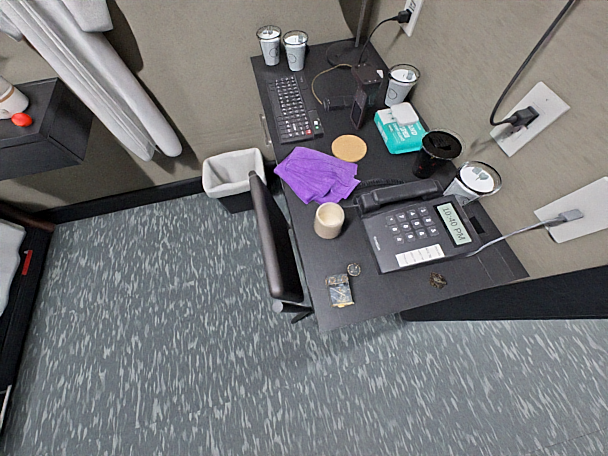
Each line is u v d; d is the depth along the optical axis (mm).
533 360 1040
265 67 828
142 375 1081
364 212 529
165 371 1084
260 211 505
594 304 376
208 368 1081
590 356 1037
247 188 1172
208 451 954
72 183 1203
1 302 1066
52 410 1038
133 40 738
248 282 1245
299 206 578
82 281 1287
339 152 638
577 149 365
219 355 1102
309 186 574
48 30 613
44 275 1312
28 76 757
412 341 1092
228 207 1334
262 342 1118
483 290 595
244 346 1114
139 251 1350
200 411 1013
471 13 479
